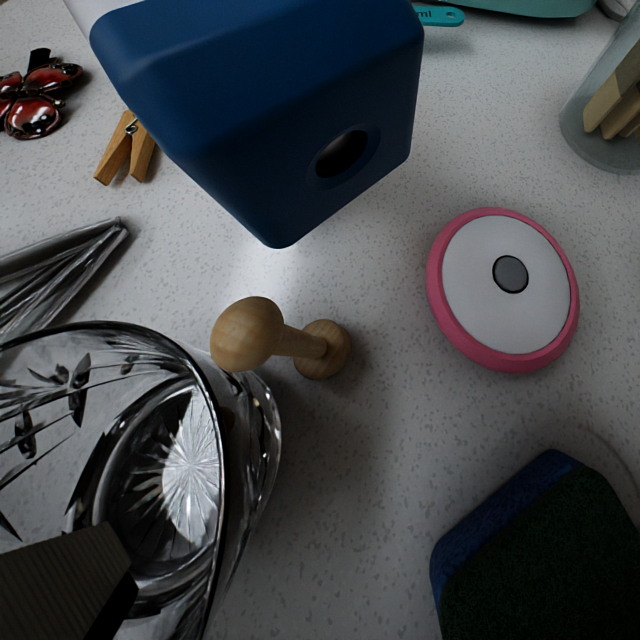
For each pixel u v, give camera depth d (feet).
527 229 0.532
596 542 0.320
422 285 0.538
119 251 0.526
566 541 0.318
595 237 0.613
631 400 0.475
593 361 0.498
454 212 0.616
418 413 0.445
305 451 0.414
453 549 0.345
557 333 0.454
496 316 0.445
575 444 0.441
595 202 0.656
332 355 0.403
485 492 0.407
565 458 0.390
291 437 0.420
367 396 0.450
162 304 0.490
